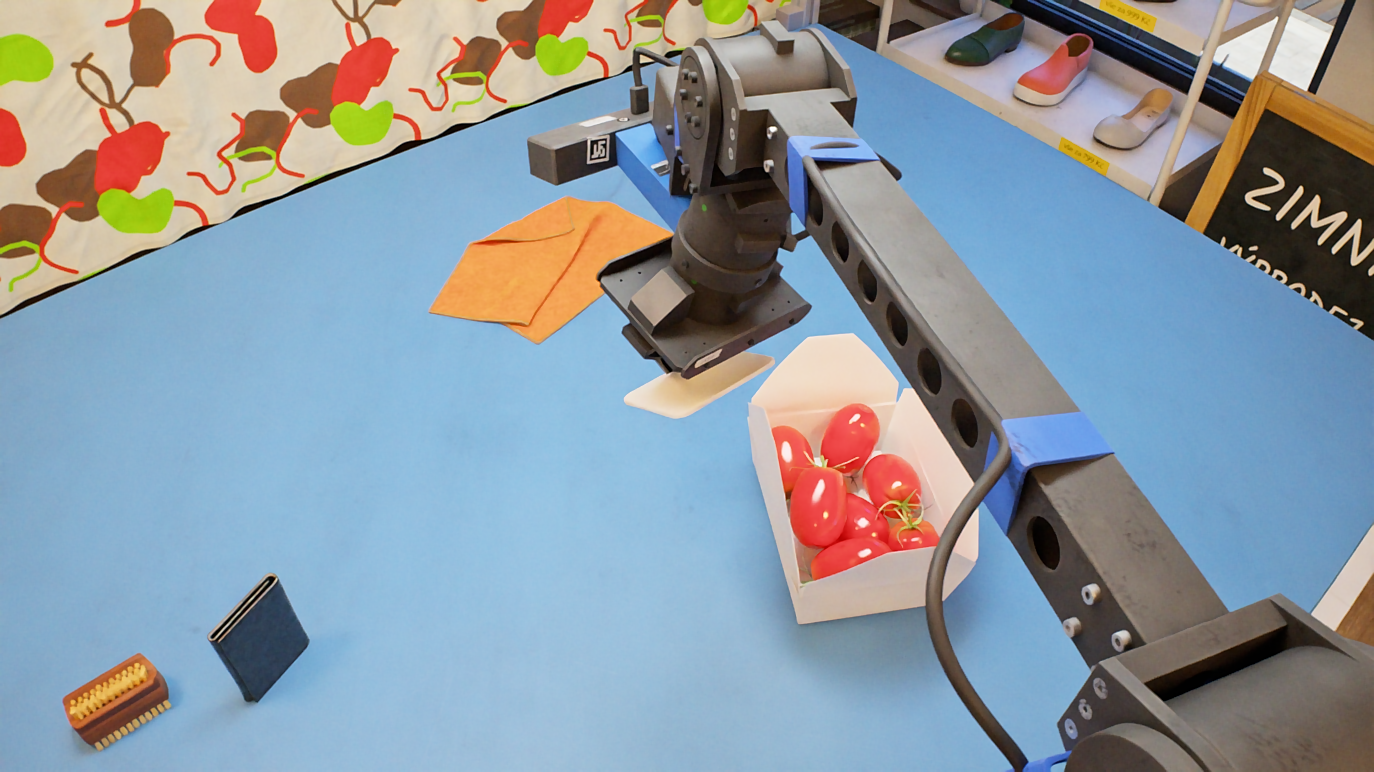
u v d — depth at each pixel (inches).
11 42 39.35
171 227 50.07
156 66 44.71
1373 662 9.00
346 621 34.65
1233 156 69.85
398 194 54.06
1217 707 8.87
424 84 55.99
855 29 106.54
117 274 48.48
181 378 43.16
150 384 42.80
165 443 40.30
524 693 33.01
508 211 53.10
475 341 45.60
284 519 37.79
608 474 40.20
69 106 42.98
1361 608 71.15
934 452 36.86
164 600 34.70
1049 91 80.80
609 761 31.36
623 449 41.19
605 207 52.76
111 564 35.67
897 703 33.17
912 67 85.95
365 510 38.33
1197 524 39.08
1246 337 47.96
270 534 37.23
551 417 42.34
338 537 37.32
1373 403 44.73
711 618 35.49
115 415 41.32
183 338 45.10
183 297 47.27
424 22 53.65
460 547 37.29
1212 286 50.94
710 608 35.80
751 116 18.01
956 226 53.65
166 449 40.06
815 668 34.12
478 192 54.35
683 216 23.31
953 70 85.72
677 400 25.48
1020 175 57.87
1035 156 59.60
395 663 33.55
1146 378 45.42
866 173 16.47
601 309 47.51
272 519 37.76
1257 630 9.96
